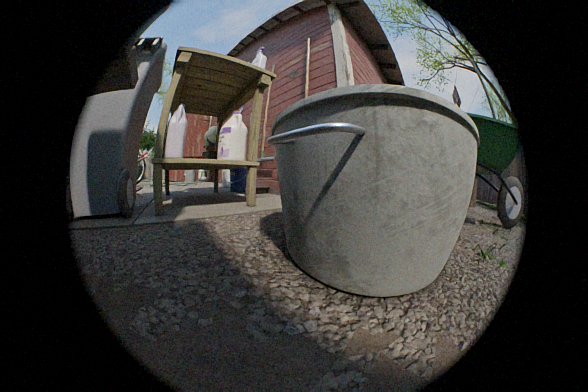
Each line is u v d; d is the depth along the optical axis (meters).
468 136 0.089
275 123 0.235
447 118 0.089
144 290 0.112
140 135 0.491
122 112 0.232
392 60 1.573
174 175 3.210
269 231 0.457
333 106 0.144
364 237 0.158
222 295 0.173
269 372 0.066
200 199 0.884
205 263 0.244
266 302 0.172
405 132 0.112
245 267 0.254
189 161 0.513
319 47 1.001
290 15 1.158
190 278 0.188
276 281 0.223
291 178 0.226
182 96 0.711
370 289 0.167
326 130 0.108
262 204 0.855
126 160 0.343
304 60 1.156
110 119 0.189
